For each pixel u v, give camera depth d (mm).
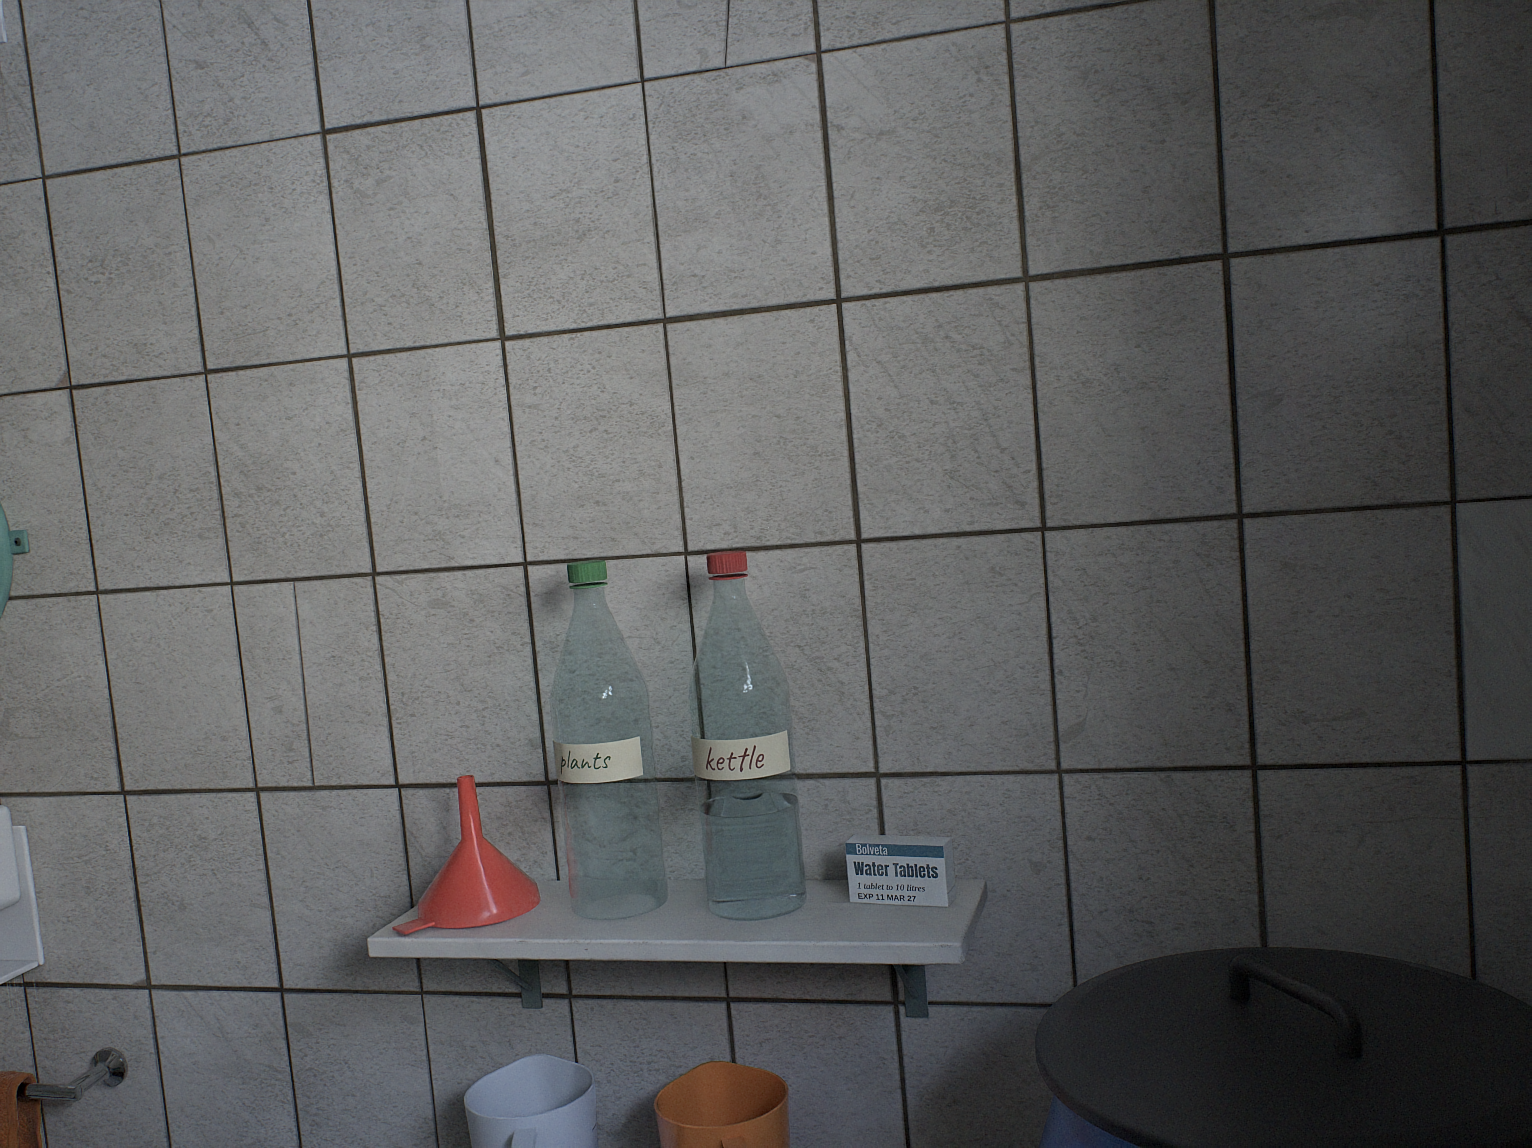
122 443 1430
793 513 1259
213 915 1465
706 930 1176
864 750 1267
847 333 1229
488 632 1349
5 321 1450
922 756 1253
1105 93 1153
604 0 1251
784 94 1219
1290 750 1172
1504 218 1089
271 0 1334
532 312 1301
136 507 1434
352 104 1325
